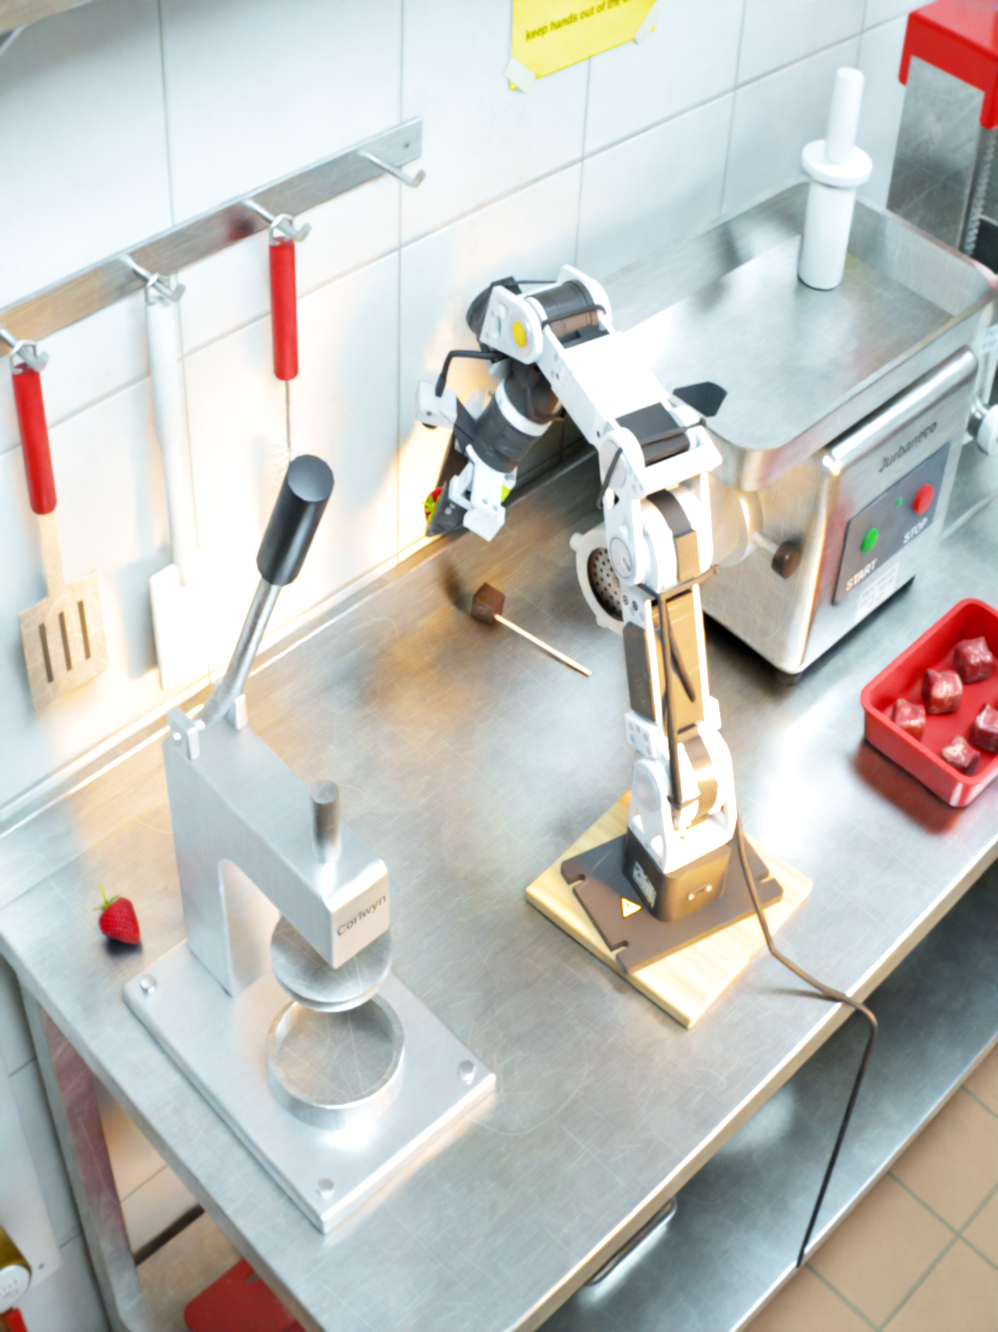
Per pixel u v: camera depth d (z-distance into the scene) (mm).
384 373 1608
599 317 1439
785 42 1832
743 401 1576
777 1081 1472
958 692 1748
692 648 1448
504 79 1529
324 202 1439
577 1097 1431
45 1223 1838
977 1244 2333
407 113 1460
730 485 1490
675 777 1436
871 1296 2274
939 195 1772
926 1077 2251
